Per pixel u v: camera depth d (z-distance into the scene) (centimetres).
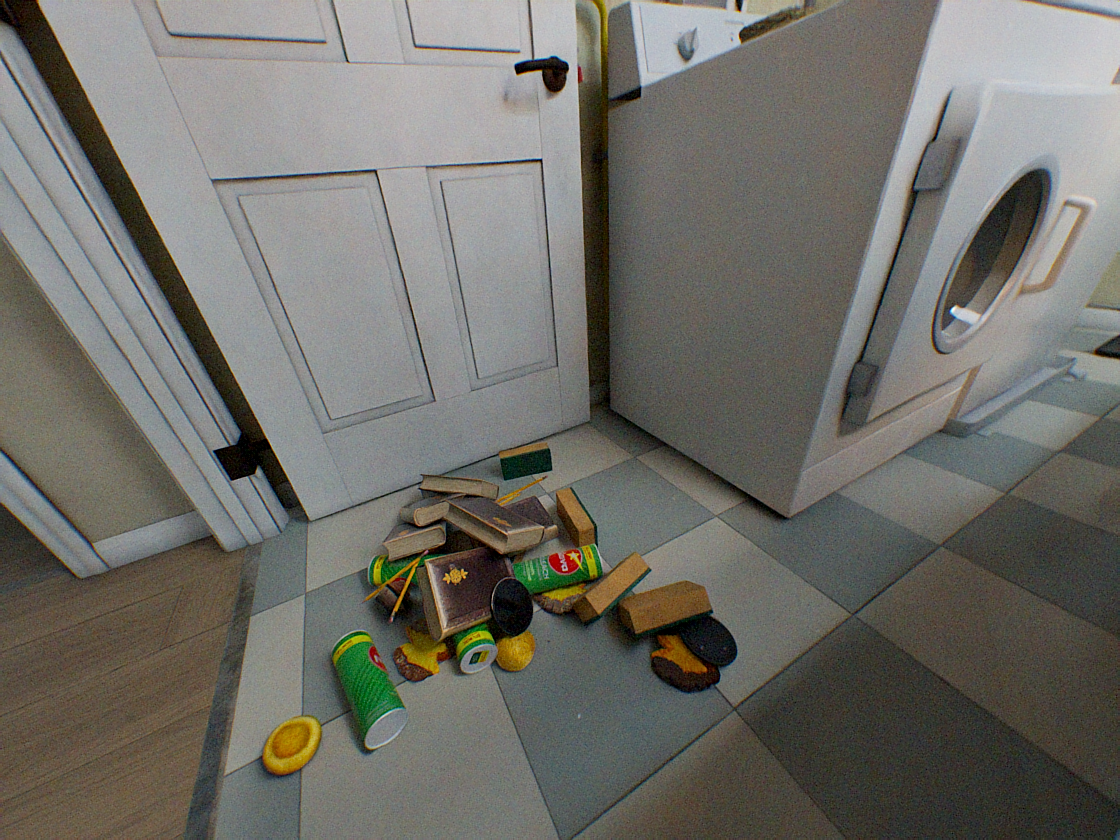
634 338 117.6
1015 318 103.4
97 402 85.9
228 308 79.6
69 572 99.5
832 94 58.7
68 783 59.9
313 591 87.1
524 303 109.7
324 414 97.4
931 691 59.8
